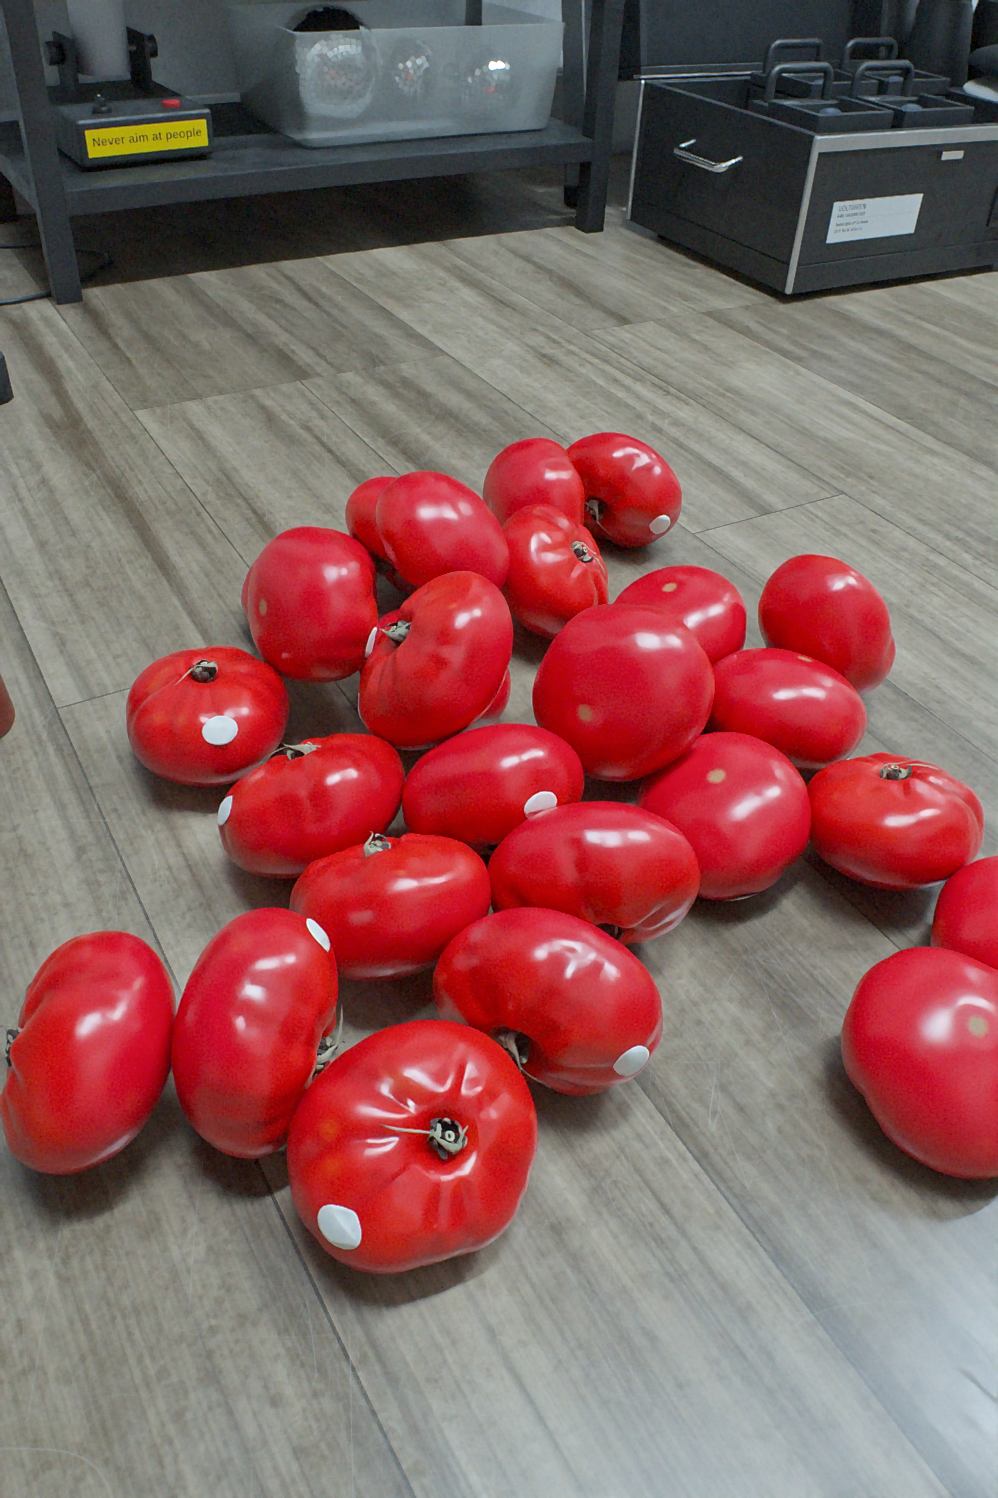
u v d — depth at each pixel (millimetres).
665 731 619
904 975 525
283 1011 466
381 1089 461
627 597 791
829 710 688
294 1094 474
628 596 791
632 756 630
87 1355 446
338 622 674
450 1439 429
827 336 1374
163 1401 434
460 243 1595
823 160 1346
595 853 547
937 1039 500
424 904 529
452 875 540
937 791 619
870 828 605
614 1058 496
